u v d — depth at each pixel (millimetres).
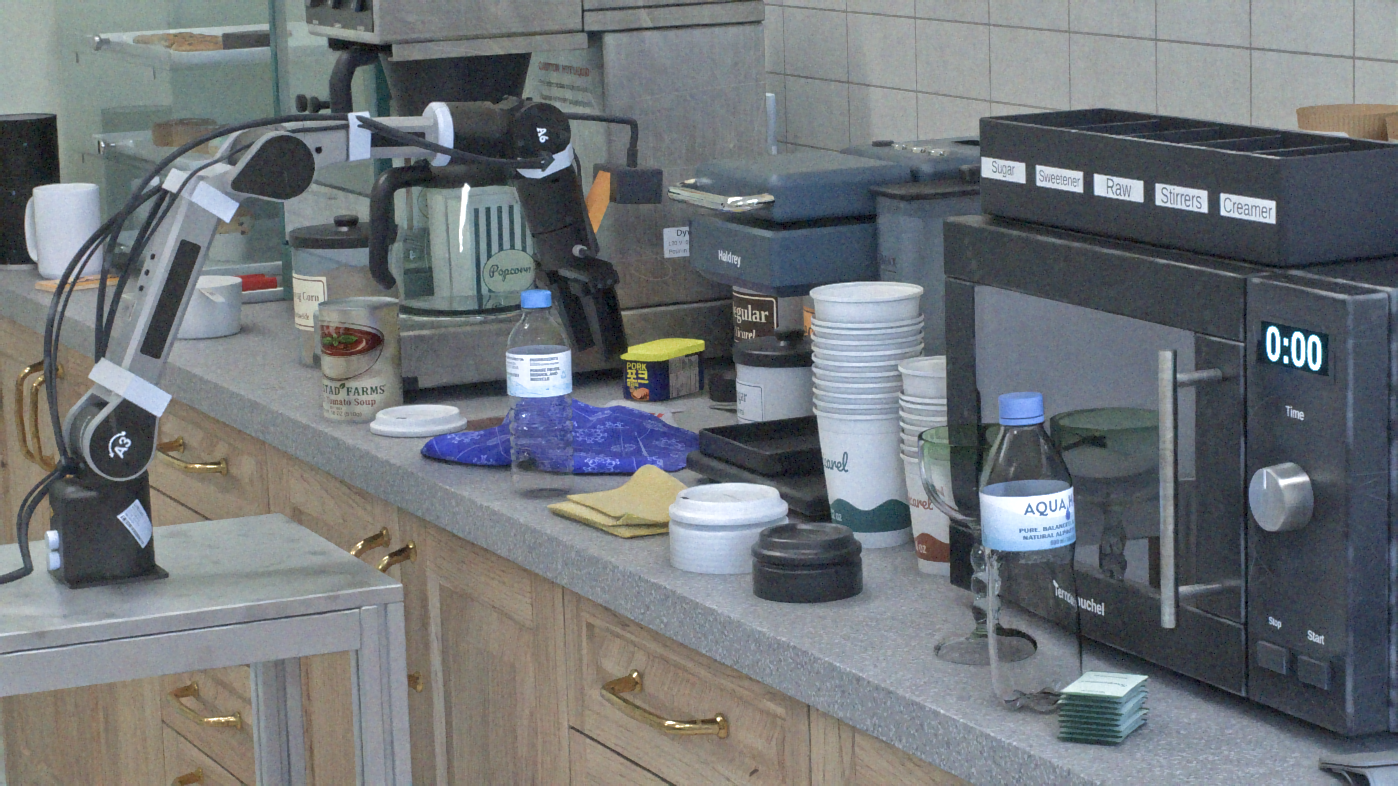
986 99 3428
